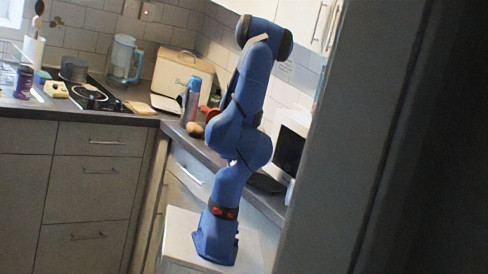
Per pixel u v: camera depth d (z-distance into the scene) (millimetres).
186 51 3432
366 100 684
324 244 722
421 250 780
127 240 3169
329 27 2614
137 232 3175
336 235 709
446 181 758
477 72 733
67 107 2709
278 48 2164
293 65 3183
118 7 3366
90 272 3071
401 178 682
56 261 2912
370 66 682
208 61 3696
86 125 2789
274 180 2707
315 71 3074
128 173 3037
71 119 2681
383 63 669
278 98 3257
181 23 3686
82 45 3292
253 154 2135
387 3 668
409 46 646
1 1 3101
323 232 724
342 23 712
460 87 743
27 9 3030
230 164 2649
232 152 2143
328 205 719
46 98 2708
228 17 3573
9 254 2730
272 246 2485
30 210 2732
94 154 2867
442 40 648
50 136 2684
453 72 719
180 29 3695
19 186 2659
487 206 719
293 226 759
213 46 3666
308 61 3110
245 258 2227
